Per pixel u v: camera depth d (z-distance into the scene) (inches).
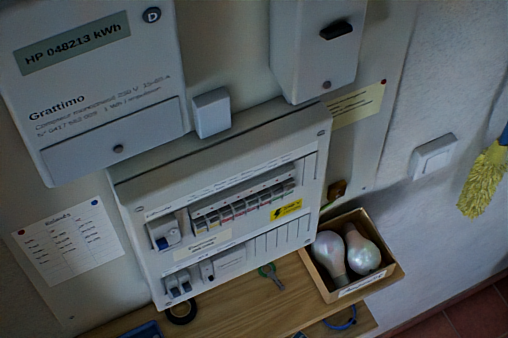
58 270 37.78
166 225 33.28
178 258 37.67
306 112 33.84
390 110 40.77
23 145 28.62
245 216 36.48
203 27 28.10
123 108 26.12
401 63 37.21
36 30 21.23
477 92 45.33
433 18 36.06
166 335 46.52
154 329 46.60
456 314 90.52
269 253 42.75
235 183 34.12
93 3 21.46
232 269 41.08
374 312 76.59
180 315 47.24
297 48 27.86
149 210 32.47
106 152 27.54
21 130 24.49
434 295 83.47
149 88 25.91
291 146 33.81
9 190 30.49
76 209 34.02
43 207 32.67
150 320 47.05
